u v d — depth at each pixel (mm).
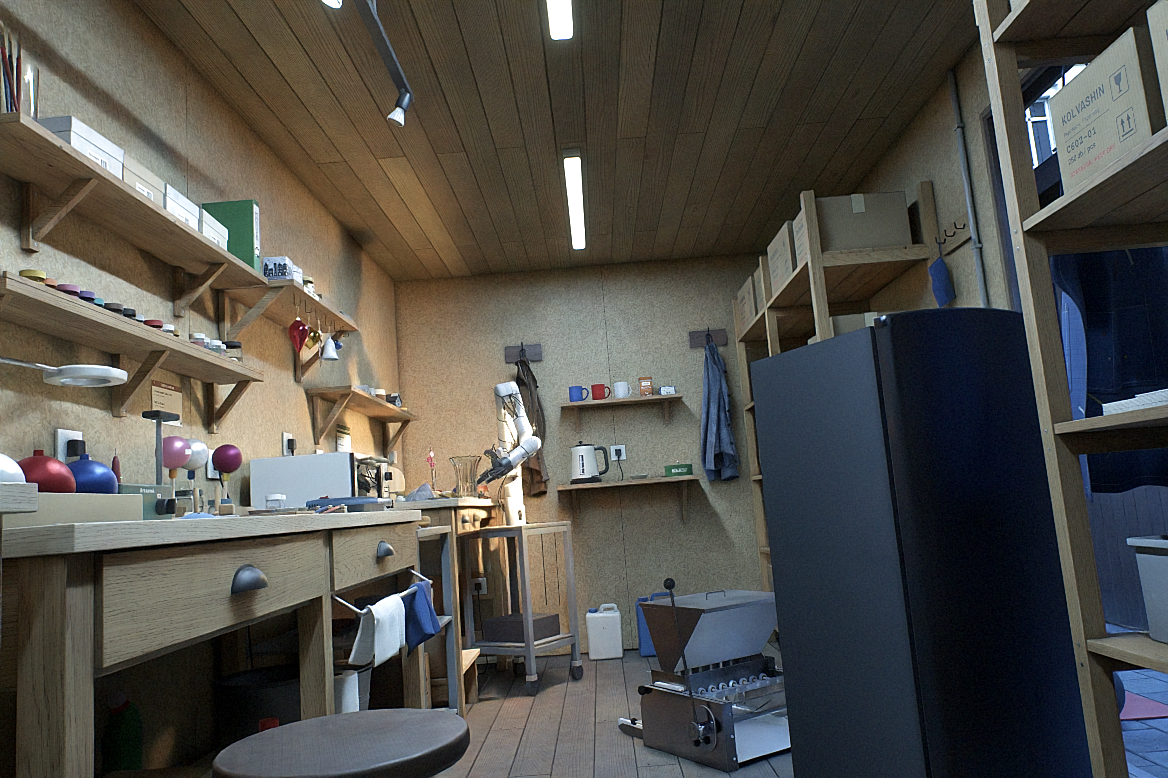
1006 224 2768
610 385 5066
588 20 2537
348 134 3158
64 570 873
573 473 4793
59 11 1941
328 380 3722
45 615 867
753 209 4360
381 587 4323
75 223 1939
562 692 3906
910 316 1855
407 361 5108
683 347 5089
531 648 3910
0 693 1583
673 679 2892
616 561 4925
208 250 2272
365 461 2823
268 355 3047
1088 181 1460
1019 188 1699
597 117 3180
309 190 3660
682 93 3043
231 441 2679
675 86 2987
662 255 5058
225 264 2394
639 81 2931
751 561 4911
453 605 3219
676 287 5140
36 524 962
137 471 2117
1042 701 1820
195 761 2289
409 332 5132
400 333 5132
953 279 3169
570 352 5097
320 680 1633
